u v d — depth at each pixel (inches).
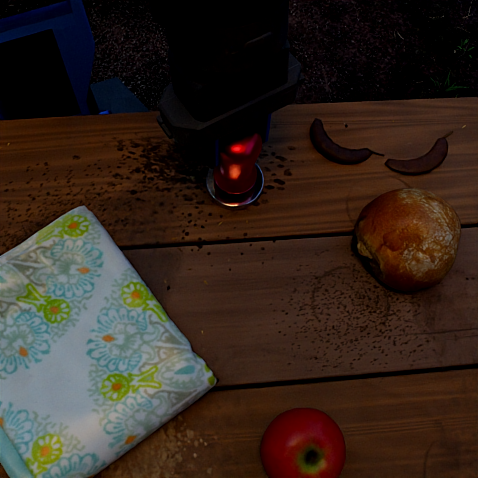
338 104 26.08
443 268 21.74
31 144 24.67
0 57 26.36
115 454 19.23
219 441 20.81
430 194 22.70
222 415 21.13
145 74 64.69
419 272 21.50
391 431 21.20
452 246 21.72
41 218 23.50
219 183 23.21
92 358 19.96
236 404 21.29
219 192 23.75
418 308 22.90
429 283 21.94
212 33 15.23
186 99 18.23
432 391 21.78
